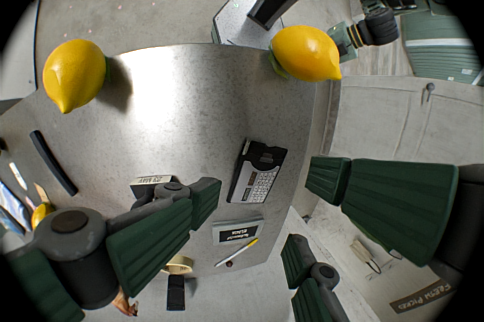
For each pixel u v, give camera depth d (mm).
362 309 137
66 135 82
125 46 544
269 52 121
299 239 61
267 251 345
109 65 78
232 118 144
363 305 148
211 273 337
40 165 68
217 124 143
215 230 197
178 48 97
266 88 139
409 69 1609
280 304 249
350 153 1033
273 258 426
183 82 114
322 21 786
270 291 298
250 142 154
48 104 54
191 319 195
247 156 160
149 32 562
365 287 774
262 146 166
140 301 202
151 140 128
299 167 209
